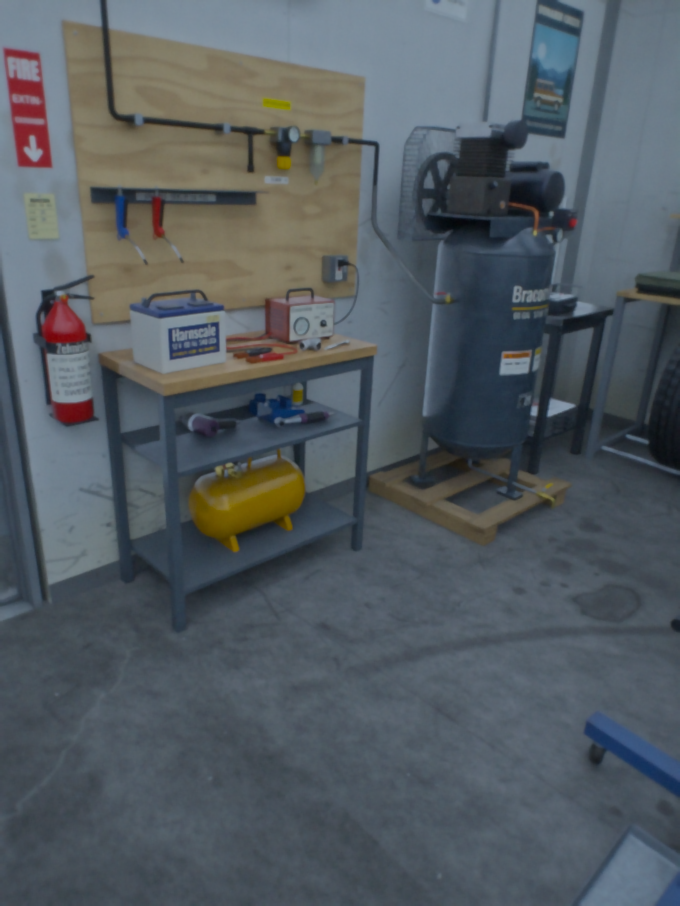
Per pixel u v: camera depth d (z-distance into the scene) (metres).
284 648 2.222
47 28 1.842
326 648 2.231
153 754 1.794
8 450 2.135
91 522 2.403
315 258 2.720
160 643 2.219
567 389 4.649
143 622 2.319
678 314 4.003
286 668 2.132
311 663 2.159
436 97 2.935
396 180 2.922
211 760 1.784
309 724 1.916
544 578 2.690
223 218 2.375
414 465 3.452
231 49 2.223
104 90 1.974
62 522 2.325
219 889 1.462
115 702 1.964
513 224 2.672
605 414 4.487
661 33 3.734
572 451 3.981
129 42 1.981
